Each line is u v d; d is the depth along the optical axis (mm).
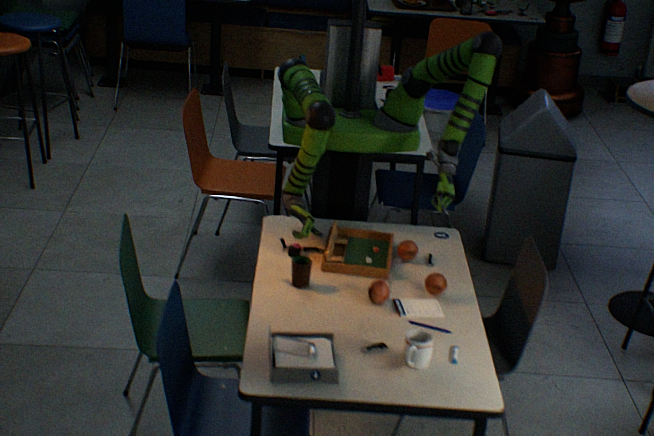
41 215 5673
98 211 5771
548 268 5532
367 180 4473
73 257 5272
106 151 6555
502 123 5553
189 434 3301
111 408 4171
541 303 3654
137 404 4205
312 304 3496
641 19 8438
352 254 3832
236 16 7953
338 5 8265
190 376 3501
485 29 6870
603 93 8469
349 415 4244
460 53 3860
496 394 3107
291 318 3403
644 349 4909
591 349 4867
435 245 3976
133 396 4252
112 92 7565
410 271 3767
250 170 5281
